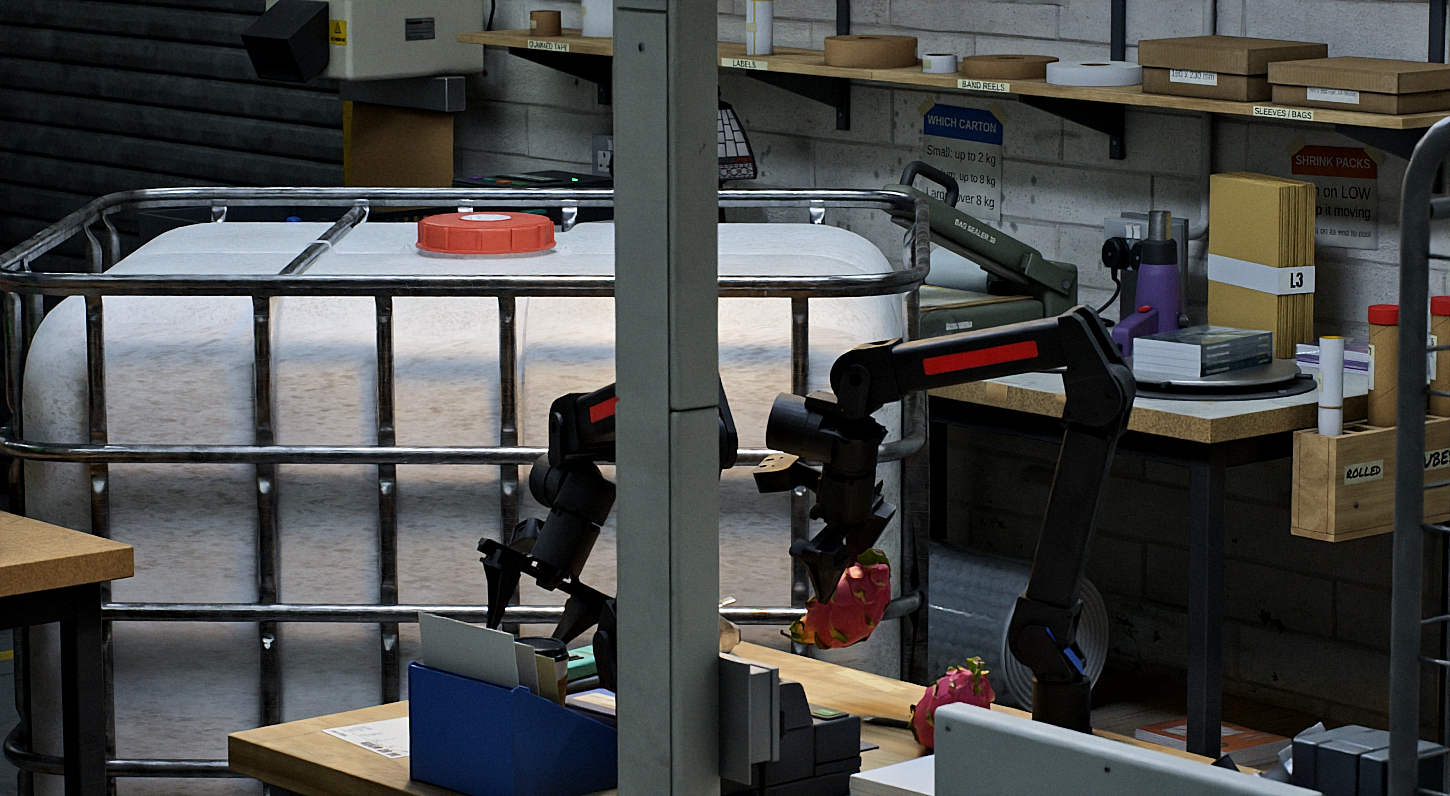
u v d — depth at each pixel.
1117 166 7.555
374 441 5.545
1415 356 3.120
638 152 3.711
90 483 5.572
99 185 10.035
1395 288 7.090
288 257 5.942
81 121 10.069
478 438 5.545
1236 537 7.426
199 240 6.140
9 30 10.278
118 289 5.499
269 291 5.490
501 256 5.902
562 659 4.357
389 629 5.567
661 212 3.696
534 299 5.586
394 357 5.554
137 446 5.529
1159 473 7.554
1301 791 3.355
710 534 3.752
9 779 7.695
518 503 5.536
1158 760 3.456
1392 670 3.165
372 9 8.597
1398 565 3.148
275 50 8.733
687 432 3.720
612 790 4.205
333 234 6.131
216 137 9.636
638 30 3.694
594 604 4.468
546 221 5.958
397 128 8.876
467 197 6.487
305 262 5.843
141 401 5.551
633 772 3.808
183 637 5.596
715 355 3.731
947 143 7.880
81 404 5.559
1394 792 3.174
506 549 4.439
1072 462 4.359
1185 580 7.531
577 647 5.574
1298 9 7.190
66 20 10.072
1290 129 7.231
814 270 5.794
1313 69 6.859
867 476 4.447
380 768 4.296
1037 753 3.552
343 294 5.487
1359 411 6.635
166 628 5.596
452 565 5.565
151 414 5.552
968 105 7.830
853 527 4.484
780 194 6.463
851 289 5.462
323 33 8.604
